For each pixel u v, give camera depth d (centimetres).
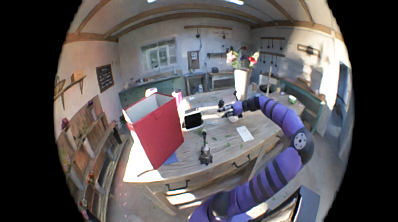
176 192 93.3
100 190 46.4
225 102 109.8
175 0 151.3
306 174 74.6
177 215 80.7
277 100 101.1
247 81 87.2
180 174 44.7
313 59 116.0
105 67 158.8
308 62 138.0
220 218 27.9
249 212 75.1
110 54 177.0
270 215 14.7
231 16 268.6
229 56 91.6
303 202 6.1
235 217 35.0
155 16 200.9
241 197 23.4
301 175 79.9
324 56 70.3
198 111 72.0
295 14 100.9
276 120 29.6
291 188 74.6
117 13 90.5
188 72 349.8
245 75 84.0
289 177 15.2
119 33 176.1
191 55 327.3
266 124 70.5
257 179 22.7
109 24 102.0
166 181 42.7
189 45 312.8
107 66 168.5
